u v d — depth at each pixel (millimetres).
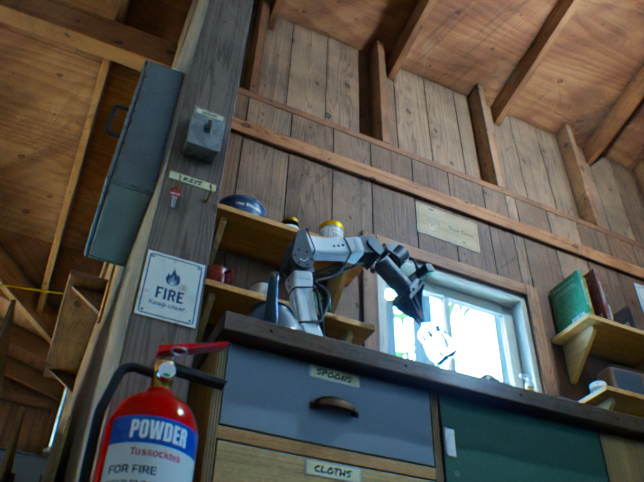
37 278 4089
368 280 2327
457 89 3575
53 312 4233
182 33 3020
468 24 3353
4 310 4411
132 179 1474
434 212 2735
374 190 2648
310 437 1236
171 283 1202
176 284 1205
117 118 3485
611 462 1546
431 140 3205
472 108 3520
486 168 3210
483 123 3364
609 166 3908
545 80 3589
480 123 3392
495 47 3444
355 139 2784
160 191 1316
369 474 1246
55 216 3822
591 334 2484
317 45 3240
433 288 2564
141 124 1581
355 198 2569
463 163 3215
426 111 3335
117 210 1527
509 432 1459
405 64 3458
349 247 1861
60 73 3299
